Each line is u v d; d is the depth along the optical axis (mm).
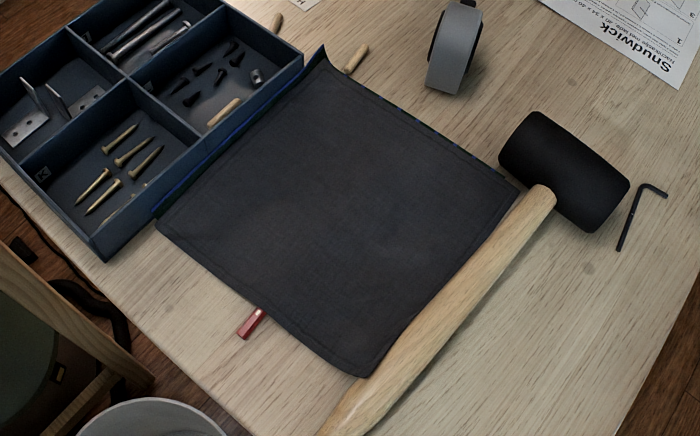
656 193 475
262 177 448
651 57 550
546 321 415
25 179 400
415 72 512
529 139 428
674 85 535
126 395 1044
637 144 498
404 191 451
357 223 432
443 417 379
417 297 413
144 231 422
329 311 404
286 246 420
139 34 504
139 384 1020
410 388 386
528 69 526
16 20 1461
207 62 494
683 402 1130
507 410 384
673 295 433
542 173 426
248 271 411
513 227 414
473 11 458
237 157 451
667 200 473
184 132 432
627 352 409
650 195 474
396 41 527
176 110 469
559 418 383
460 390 388
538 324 414
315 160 459
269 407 373
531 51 537
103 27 494
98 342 791
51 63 469
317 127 473
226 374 380
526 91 513
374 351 384
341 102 487
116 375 931
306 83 483
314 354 392
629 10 580
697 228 463
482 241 439
